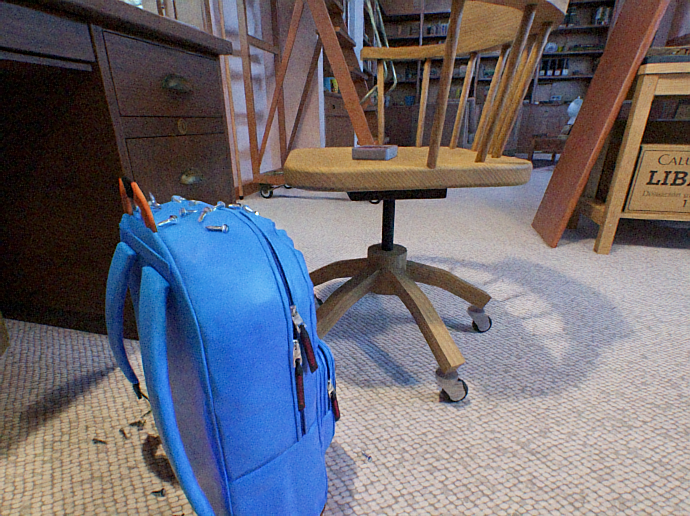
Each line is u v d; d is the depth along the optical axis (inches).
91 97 27.41
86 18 25.29
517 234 69.70
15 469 23.03
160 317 13.28
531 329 38.16
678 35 202.90
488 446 24.52
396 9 241.08
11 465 23.30
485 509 20.56
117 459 23.68
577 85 231.13
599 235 59.04
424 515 20.26
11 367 32.58
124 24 27.28
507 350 34.71
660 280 49.62
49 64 23.67
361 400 28.59
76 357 33.92
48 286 36.21
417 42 244.77
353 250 61.49
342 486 21.88
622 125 68.51
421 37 230.11
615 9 202.08
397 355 34.03
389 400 28.58
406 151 32.50
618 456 23.76
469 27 32.66
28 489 21.78
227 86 90.49
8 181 32.55
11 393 29.46
